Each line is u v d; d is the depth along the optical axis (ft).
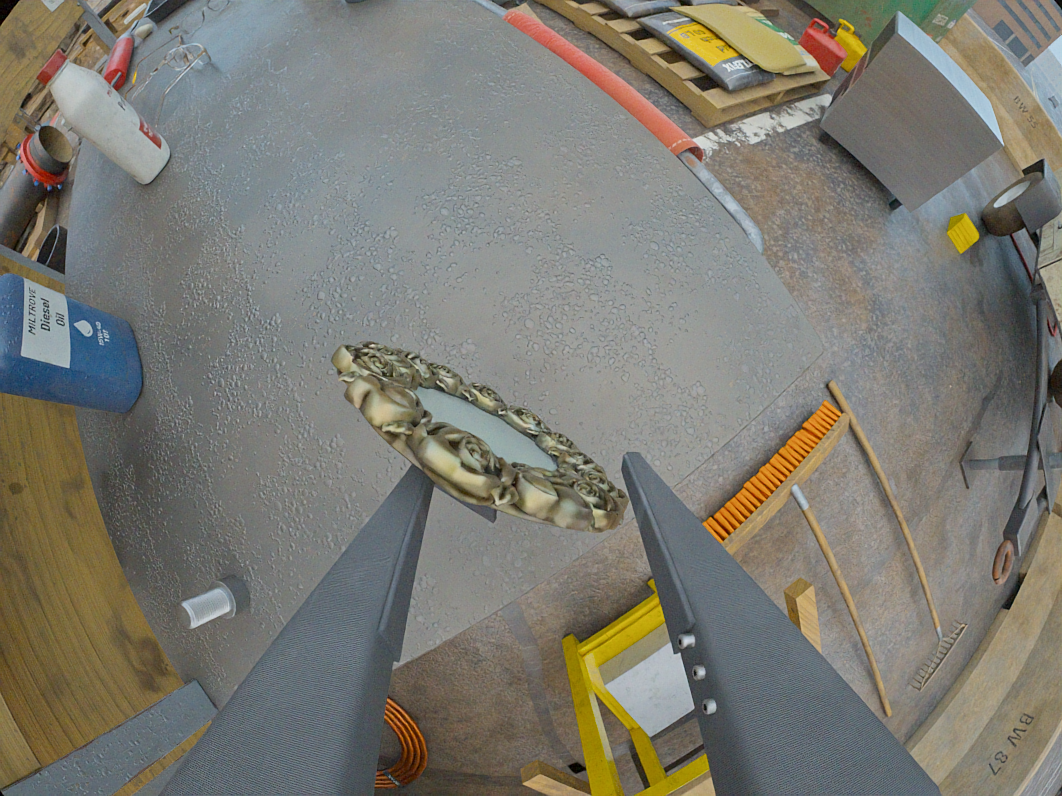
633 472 0.354
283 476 0.835
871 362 3.859
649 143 0.955
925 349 3.920
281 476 0.835
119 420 0.832
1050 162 3.485
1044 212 2.383
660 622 3.036
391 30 1.013
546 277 0.899
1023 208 2.788
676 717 2.618
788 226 4.019
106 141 0.615
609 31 4.018
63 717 0.369
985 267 4.215
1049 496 2.091
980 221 4.371
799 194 4.091
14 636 0.351
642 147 0.952
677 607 0.229
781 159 4.152
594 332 0.887
